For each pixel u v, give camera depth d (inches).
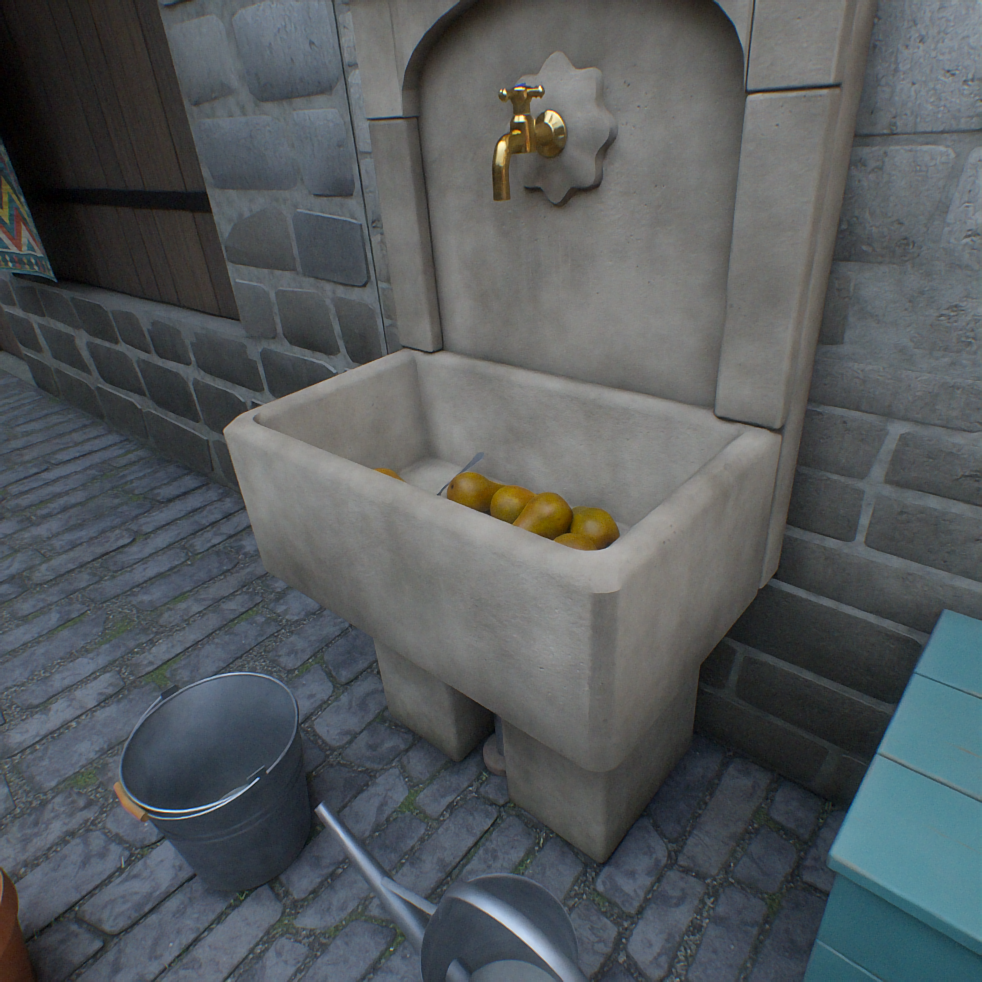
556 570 26.81
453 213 44.08
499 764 51.71
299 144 54.39
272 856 45.07
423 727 54.02
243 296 70.21
